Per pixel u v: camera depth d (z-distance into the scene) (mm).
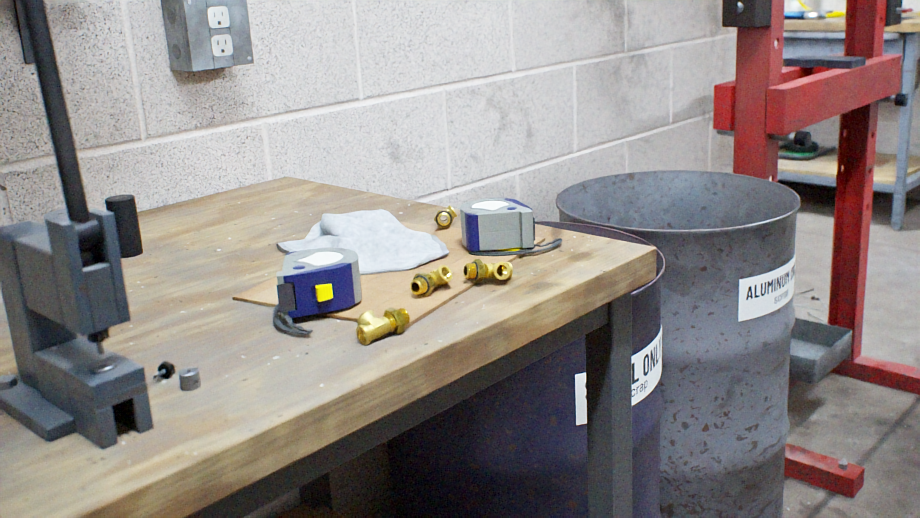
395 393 774
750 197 1988
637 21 2206
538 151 2002
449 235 1121
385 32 1632
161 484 621
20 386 741
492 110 1872
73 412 681
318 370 773
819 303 3240
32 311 705
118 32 1276
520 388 1317
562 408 1332
